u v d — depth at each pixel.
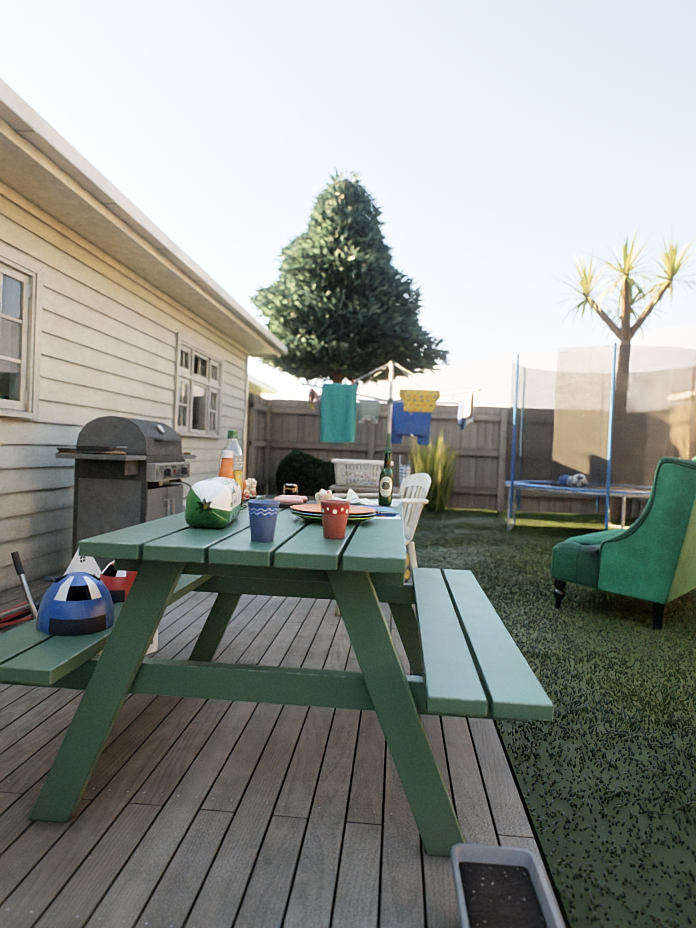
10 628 3.088
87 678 1.569
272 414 10.964
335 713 2.246
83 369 4.720
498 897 1.157
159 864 1.403
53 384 4.319
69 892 1.305
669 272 9.575
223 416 8.533
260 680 1.535
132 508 3.968
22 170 3.476
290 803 1.665
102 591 1.724
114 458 3.662
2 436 3.776
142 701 2.282
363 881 1.375
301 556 1.340
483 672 1.485
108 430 3.973
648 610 4.005
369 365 11.250
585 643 3.227
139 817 1.575
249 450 9.733
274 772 1.821
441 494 9.928
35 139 3.183
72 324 4.536
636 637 3.376
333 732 2.095
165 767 1.824
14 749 1.893
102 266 4.937
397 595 2.606
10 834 1.487
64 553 4.556
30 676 1.391
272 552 1.371
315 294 10.726
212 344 7.894
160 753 1.904
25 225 3.912
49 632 1.639
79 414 4.681
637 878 1.412
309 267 11.231
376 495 4.113
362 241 10.967
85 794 1.669
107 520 3.982
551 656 2.925
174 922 1.235
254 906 1.286
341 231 11.047
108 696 1.526
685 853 1.519
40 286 4.060
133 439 3.961
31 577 4.138
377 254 11.285
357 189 11.701
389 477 2.556
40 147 3.268
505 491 10.617
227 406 8.710
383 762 1.905
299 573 1.524
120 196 4.035
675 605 4.096
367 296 10.967
